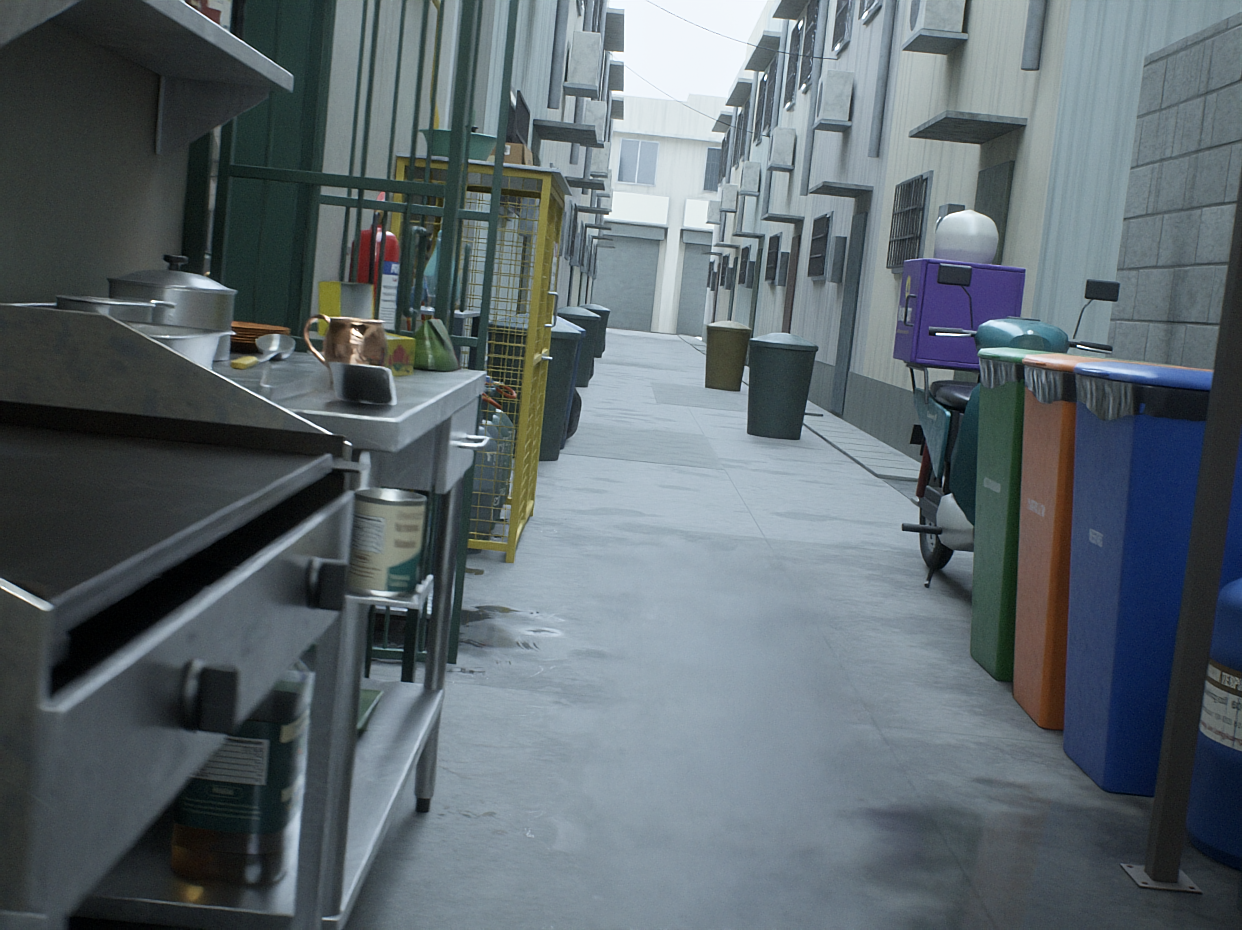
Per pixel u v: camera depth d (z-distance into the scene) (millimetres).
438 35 4061
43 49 2305
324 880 1919
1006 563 4706
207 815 1985
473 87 4081
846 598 5911
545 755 3528
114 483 1357
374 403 2033
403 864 2789
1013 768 3816
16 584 825
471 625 4784
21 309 1701
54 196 2408
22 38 2223
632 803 3255
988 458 4929
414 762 2633
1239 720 3221
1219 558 3030
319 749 1754
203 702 1063
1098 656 3758
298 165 4069
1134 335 6945
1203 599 3037
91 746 870
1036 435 4382
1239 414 3003
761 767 3607
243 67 2618
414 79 6049
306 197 4106
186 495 1332
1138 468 3562
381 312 4852
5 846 822
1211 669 3327
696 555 6560
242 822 1984
